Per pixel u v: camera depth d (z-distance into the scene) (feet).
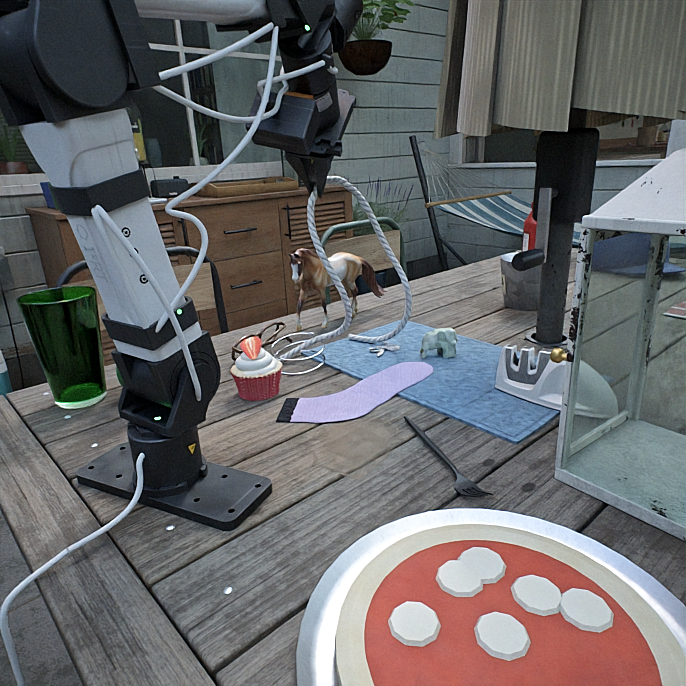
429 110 12.500
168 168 8.732
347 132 11.033
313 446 1.942
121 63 1.238
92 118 1.243
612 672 1.034
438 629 1.130
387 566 1.302
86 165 1.267
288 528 1.528
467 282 4.128
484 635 1.105
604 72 1.988
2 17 1.205
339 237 9.661
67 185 1.303
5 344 7.775
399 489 1.678
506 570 1.278
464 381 2.386
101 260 1.393
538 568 1.281
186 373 1.561
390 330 3.090
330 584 1.302
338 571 1.335
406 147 12.273
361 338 2.910
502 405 2.155
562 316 2.796
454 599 1.204
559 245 2.657
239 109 9.862
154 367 1.499
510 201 11.295
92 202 1.279
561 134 2.474
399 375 2.459
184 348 1.483
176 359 1.547
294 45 1.836
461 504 1.597
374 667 1.059
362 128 11.276
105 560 1.445
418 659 1.070
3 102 1.260
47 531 1.570
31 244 7.703
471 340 2.877
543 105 2.062
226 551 1.453
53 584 1.375
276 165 10.067
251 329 3.257
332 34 1.949
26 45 1.114
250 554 1.438
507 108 2.163
